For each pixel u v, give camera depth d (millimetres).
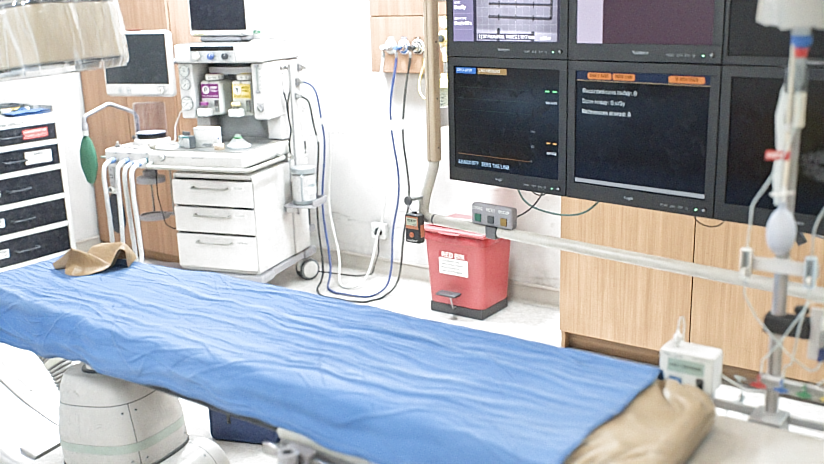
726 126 2180
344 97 5253
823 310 1647
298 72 5038
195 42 4947
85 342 2119
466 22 2669
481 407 1611
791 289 2041
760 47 2089
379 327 2010
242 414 1815
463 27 2680
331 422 1674
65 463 2506
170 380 1940
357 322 2055
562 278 4091
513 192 4731
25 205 5102
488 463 1486
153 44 4874
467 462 1510
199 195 4780
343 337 1966
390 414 1609
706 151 2232
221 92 4842
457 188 4932
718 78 2170
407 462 1572
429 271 4705
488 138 2700
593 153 2458
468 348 1882
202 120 5029
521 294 4839
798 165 2084
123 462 2400
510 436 1503
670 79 2259
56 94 5691
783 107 1612
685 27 2205
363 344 1924
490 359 1819
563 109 2492
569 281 4073
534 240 2519
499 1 2571
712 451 1604
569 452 1442
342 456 1662
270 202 4858
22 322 2329
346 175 5376
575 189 2518
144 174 4978
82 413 2422
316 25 5256
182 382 1918
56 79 5678
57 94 5697
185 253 4902
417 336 1949
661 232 3767
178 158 4644
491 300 4624
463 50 2694
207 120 5018
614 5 2325
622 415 1579
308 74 5374
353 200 5387
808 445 1614
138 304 2223
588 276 4012
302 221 5192
